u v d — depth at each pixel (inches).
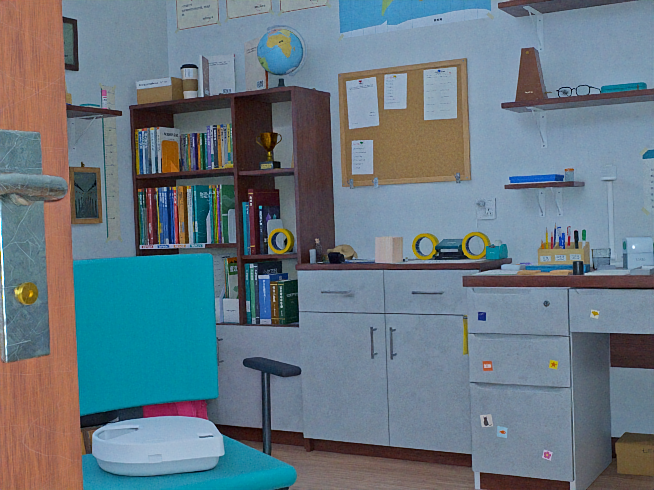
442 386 138.86
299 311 153.54
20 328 30.03
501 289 124.96
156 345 90.74
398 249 144.00
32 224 30.52
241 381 158.97
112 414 102.75
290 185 167.11
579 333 124.34
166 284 91.01
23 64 30.71
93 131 162.80
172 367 91.33
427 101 153.79
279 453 151.68
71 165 158.09
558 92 136.68
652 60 136.37
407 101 155.61
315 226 157.23
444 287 138.06
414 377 141.08
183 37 178.85
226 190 163.22
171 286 91.19
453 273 137.26
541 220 145.61
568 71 142.55
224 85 169.00
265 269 160.64
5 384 29.87
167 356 91.14
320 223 158.71
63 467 31.86
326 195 160.67
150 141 169.07
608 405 137.83
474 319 126.33
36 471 30.86
